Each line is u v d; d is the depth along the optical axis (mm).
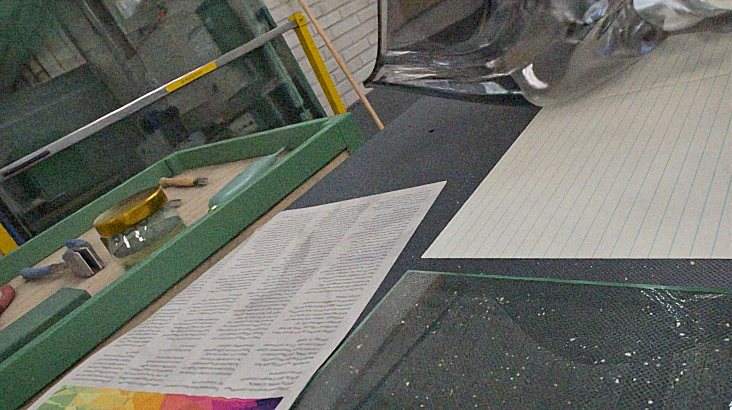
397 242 328
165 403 282
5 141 1595
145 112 1875
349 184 458
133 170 1827
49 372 388
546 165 334
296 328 291
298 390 238
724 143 273
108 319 417
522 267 255
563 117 388
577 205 281
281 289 339
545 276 242
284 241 407
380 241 339
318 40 2676
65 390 344
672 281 207
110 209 520
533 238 271
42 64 1674
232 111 2086
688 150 282
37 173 1644
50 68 1692
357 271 318
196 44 2023
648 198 260
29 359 380
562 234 264
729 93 316
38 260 748
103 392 321
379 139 536
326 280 325
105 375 339
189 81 1935
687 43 411
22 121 1633
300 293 324
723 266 203
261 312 324
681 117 315
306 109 2330
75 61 1749
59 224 767
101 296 415
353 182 458
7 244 1532
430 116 531
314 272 341
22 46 1648
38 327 431
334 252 354
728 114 296
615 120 348
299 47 2594
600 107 376
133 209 481
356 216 391
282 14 2531
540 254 257
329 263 343
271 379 259
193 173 833
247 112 2158
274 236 424
